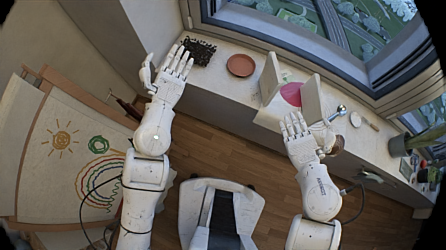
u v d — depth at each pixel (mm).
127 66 885
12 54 277
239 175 1275
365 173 712
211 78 745
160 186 315
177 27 770
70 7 426
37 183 299
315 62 678
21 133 235
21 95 211
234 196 826
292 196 1211
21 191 235
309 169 281
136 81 1101
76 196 460
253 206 862
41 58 460
